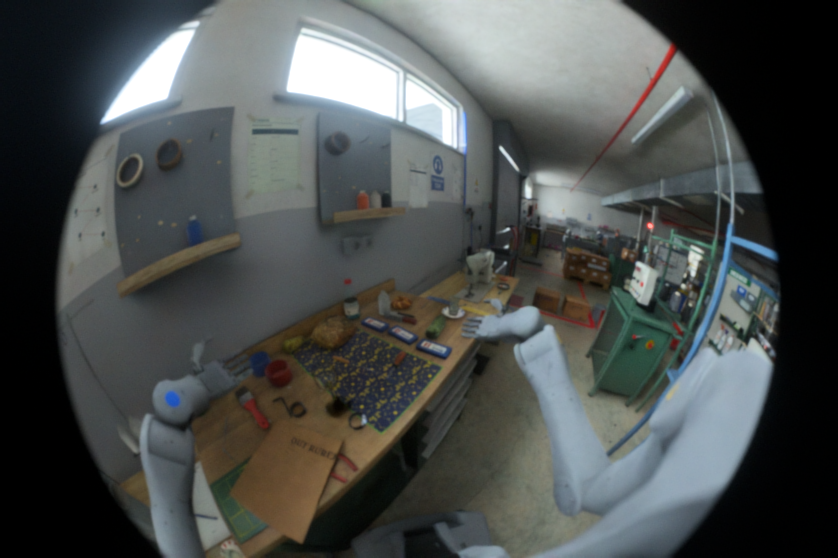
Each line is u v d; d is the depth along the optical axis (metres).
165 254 0.267
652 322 0.827
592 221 5.893
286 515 0.200
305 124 0.517
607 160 2.005
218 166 0.327
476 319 0.640
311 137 0.564
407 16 0.369
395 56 0.629
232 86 0.215
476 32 0.476
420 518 0.529
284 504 0.222
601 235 5.439
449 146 1.288
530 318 0.409
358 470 0.341
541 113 1.437
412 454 0.787
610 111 0.791
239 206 0.456
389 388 0.572
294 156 0.546
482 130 1.776
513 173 3.330
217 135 0.273
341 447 0.389
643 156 1.187
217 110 0.223
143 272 0.182
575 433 0.227
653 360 0.867
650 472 0.052
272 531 0.155
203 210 0.341
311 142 0.574
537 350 0.364
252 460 0.291
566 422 0.248
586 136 1.561
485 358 1.798
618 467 0.108
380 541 0.402
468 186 1.783
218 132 0.270
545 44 0.401
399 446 0.558
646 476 0.054
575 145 1.999
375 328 0.838
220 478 0.208
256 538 0.121
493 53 0.670
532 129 1.959
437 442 0.867
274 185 0.532
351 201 0.802
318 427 0.431
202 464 0.213
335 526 0.352
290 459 0.326
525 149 2.919
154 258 0.235
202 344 0.275
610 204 4.387
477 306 1.290
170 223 0.258
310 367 0.631
